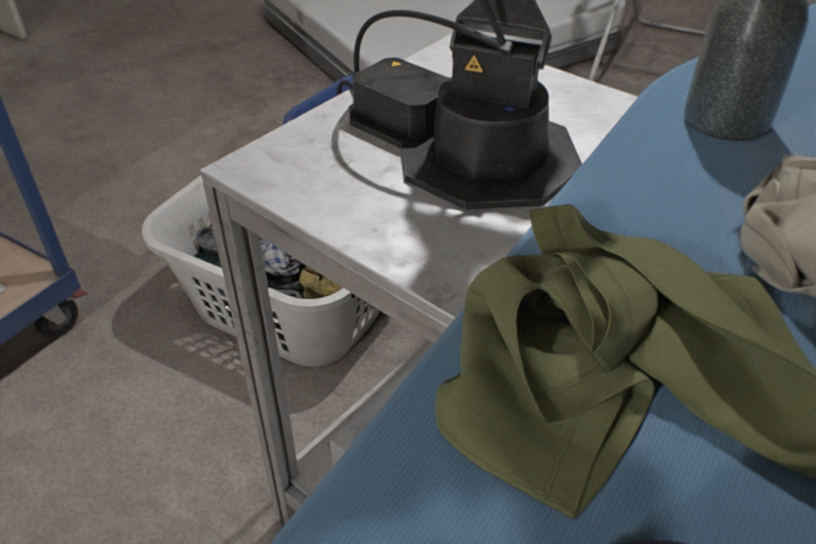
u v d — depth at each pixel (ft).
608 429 1.472
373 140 3.070
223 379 5.454
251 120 8.105
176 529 4.593
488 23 2.666
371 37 8.207
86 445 5.048
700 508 1.381
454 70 2.735
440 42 3.722
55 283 5.339
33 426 5.168
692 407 1.510
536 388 1.474
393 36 8.221
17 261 5.549
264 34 9.653
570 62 8.886
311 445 4.483
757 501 1.392
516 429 1.472
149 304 6.032
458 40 2.693
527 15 2.622
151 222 5.426
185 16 10.061
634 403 1.541
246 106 8.324
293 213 2.715
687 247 1.921
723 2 2.118
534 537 1.340
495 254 2.540
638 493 1.404
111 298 6.087
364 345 5.686
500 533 1.346
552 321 1.659
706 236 1.952
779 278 1.776
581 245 1.911
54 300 5.386
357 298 5.224
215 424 5.162
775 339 1.665
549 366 1.543
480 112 2.700
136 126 8.026
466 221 2.673
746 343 1.496
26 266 5.508
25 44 9.454
